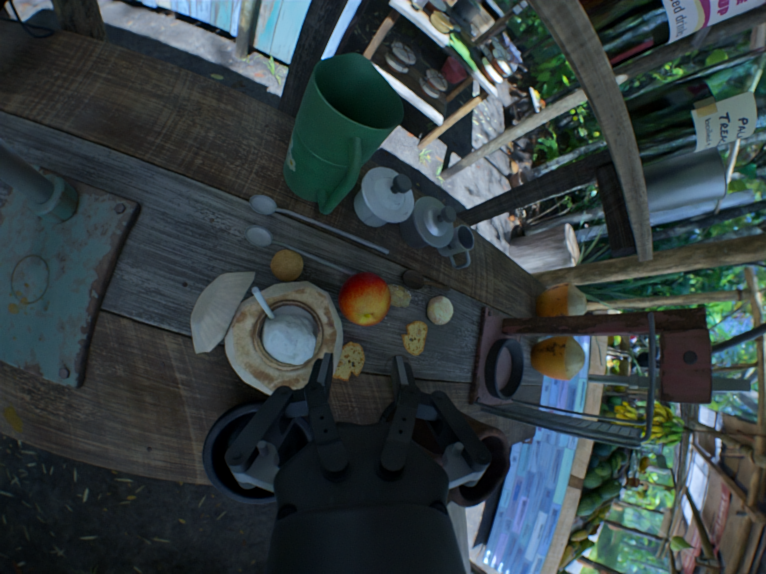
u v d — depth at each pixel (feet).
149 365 0.612
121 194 0.575
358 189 1.232
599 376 1.137
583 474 4.612
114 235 0.535
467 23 5.742
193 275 0.747
